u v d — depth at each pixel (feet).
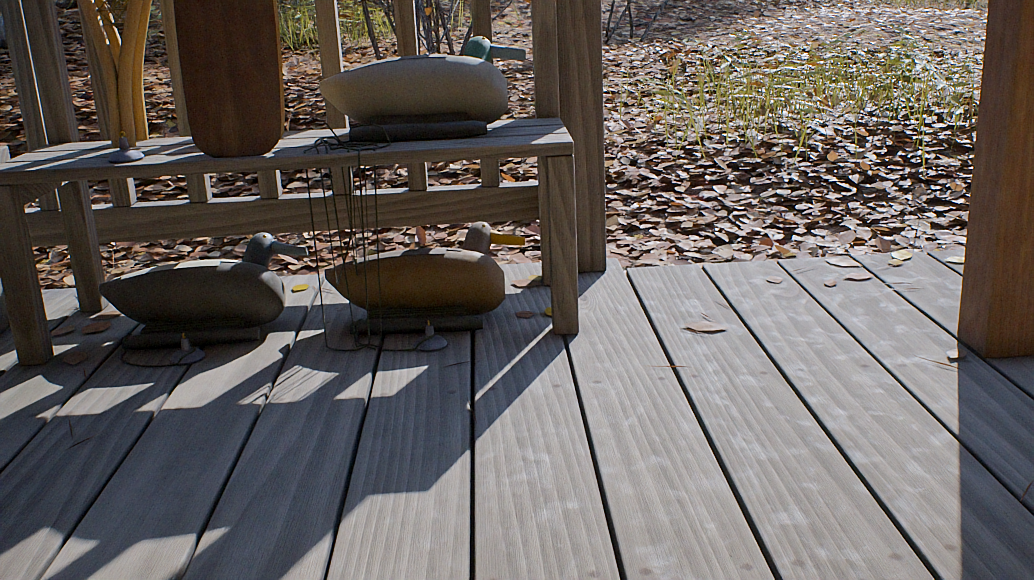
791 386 4.415
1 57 16.061
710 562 3.133
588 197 5.943
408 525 3.419
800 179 11.274
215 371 4.840
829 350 4.733
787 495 3.492
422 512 3.497
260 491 3.693
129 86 4.980
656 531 3.317
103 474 3.880
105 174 4.748
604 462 3.788
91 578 3.203
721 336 4.972
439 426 4.145
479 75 5.008
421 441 4.022
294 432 4.155
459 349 4.968
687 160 12.051
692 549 3.207
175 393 4.605
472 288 5.176
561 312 5.053
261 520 3.496
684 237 10.034
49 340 5.096
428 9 15.191
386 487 3.677
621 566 3.175
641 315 5.325
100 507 3.635
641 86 16.844
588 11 5.616
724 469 3.732
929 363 4.538
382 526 3.421
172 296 5.127
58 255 10.416
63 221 5.639
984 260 4.511
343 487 3.711
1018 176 4.304
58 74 5.394
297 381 4.674
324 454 3.953
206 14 4.675
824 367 4.543
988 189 4.439
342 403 4.412
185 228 5.982
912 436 3.867
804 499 3.462
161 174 4.759
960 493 3.451
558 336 5.076
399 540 3.332
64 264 10.189
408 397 4.440
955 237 6.424
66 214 5.626
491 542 3.294
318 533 3.397
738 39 14.248
